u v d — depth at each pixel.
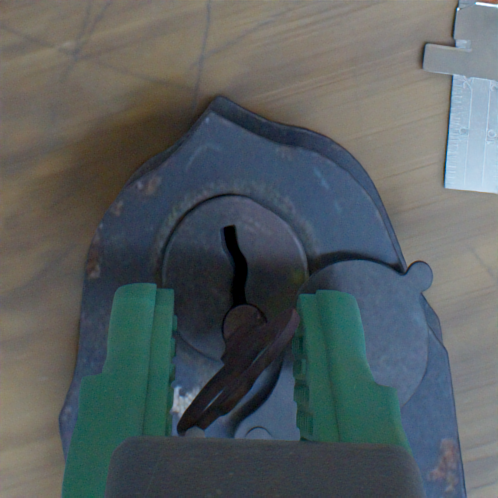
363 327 0.253
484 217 0.276
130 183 0.280
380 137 0.277
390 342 0.252
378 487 0.124
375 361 0.253
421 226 0.278
